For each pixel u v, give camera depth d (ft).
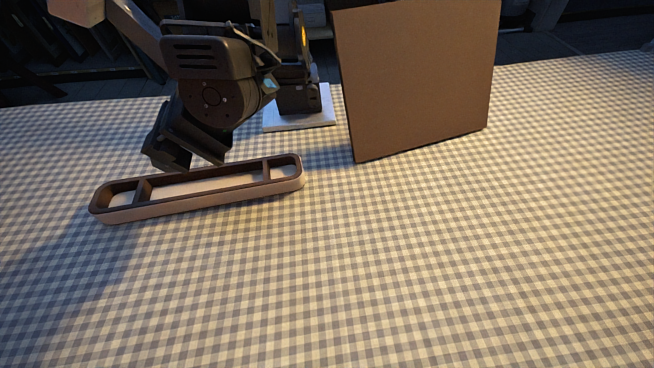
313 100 1.803
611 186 1.503
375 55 1.396
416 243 1.291
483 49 1.575
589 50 7.458
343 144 1.764
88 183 1.560
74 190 1.528
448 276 1.188
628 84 2.135
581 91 2.091
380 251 1.265
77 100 6.218
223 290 1.162
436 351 1.011
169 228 1.364
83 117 1.950
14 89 6.526
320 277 1.189
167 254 1.275
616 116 1.889
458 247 1.276
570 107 1.967
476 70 1.616
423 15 1.393
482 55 1.589
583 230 1.332
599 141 1.734
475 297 1.132
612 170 1.577
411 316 1.085
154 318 1.100
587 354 1.008
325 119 1.862
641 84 2.132
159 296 1.154
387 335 1.043
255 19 0.835
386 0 8.111
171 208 1.375
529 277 1.186
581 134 1.780
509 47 7.724
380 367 0.980
